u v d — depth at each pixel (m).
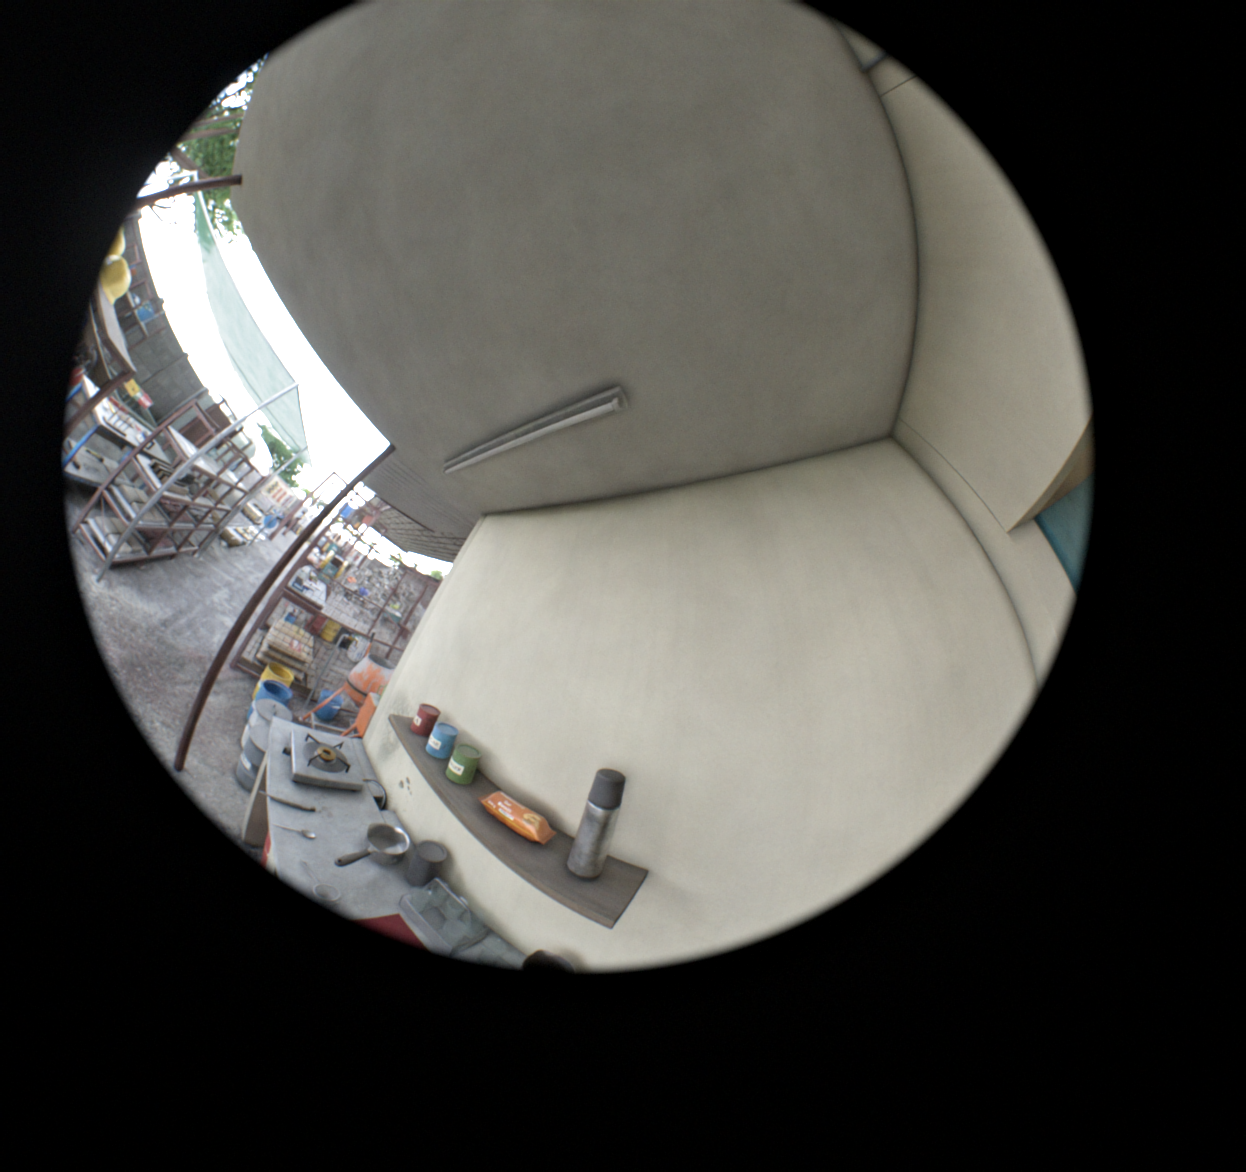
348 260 0.491
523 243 0.449
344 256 0.477
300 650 0.982
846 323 0.332
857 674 0.180
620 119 0.188
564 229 0.410
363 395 1.061
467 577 1.148
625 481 0.992
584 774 0.283
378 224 0.401
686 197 0.295
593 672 0.518
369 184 0.288
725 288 0.416
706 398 0.637
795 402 0.538
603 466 0.963
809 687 0.232
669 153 0.229
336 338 0.789
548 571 0.923
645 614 0.596
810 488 0.566
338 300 0.627
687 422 0.714
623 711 0.397
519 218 0.401
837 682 0.199
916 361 0.251
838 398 0.467
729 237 0.329
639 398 0.705
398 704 0.591
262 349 1.050
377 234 0.428
